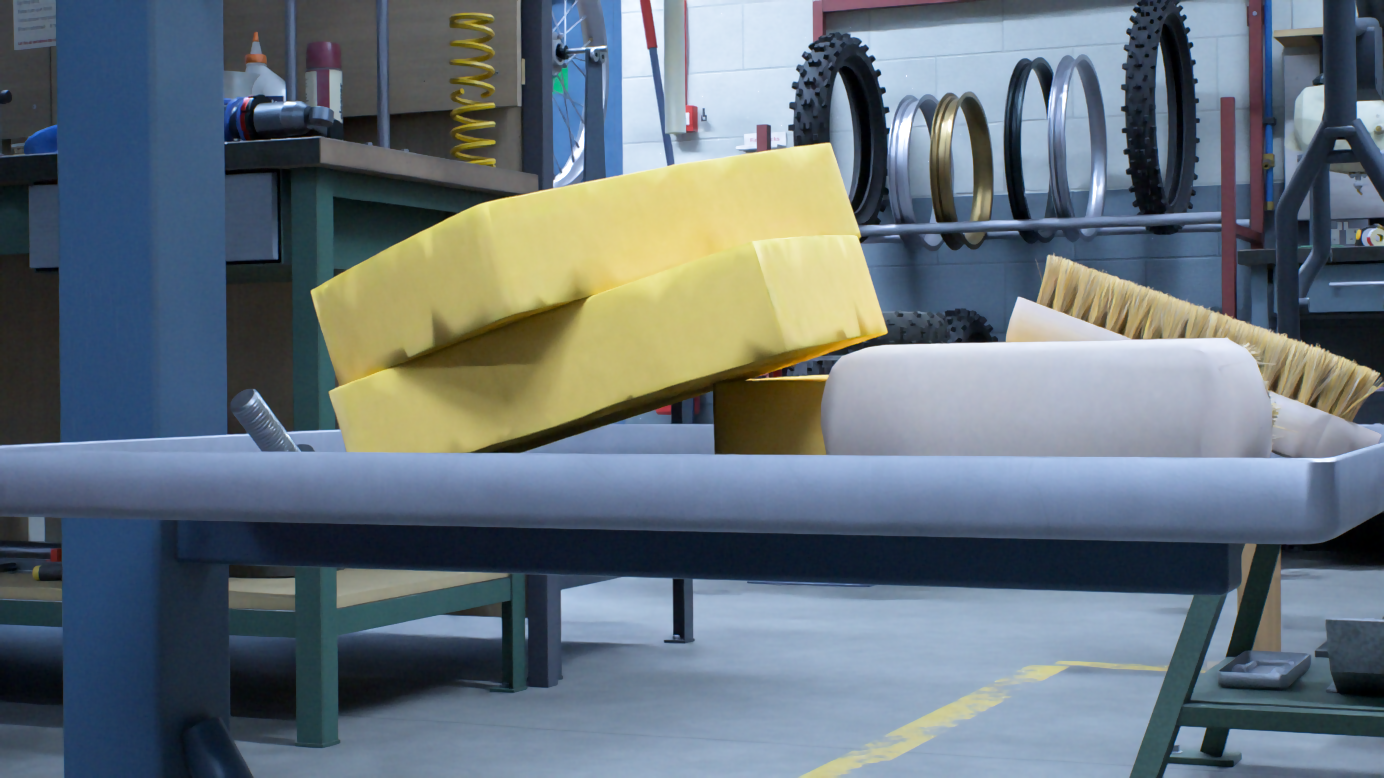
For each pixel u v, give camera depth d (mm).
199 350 903
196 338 901
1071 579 737
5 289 4299
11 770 3055
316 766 3065
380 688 3834
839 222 812
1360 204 6494
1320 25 6570
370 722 3454
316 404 3216
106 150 885
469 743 3246
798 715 3486
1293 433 761
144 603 879
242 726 3426
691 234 752
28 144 3547
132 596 881
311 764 3081
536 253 715
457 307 723
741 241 769
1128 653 4219
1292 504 547
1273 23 6625
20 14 4228
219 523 876
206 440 872
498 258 708
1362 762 3021
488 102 3738
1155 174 6163
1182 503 558
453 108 3846
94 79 887
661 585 5683
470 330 721
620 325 720
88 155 888
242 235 3242
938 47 7049
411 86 3880
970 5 7005
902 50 7098
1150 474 561
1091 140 6756
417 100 3875
